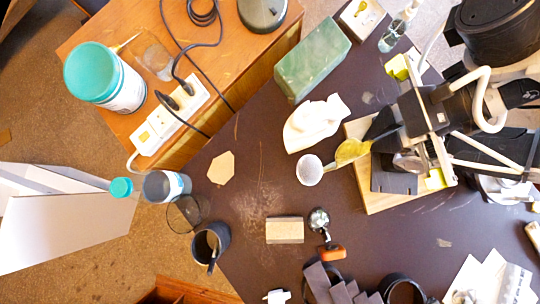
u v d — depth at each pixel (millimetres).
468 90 210
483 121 200
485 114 211
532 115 1346
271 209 544
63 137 1325
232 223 541
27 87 1348
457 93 218
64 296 1253
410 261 536
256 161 554
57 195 825
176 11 563
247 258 535
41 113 1336
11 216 694
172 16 562
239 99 658
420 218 544
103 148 1320
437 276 533
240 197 546
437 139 244
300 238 493
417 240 540
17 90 1347
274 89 569
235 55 555
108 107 477
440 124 199
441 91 192
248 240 538
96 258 1270
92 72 437
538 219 545
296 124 527
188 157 678
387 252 537
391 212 545
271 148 556
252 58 554
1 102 1341
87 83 435
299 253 536
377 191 524
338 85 570
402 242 539
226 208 544
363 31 579
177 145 569
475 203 547
